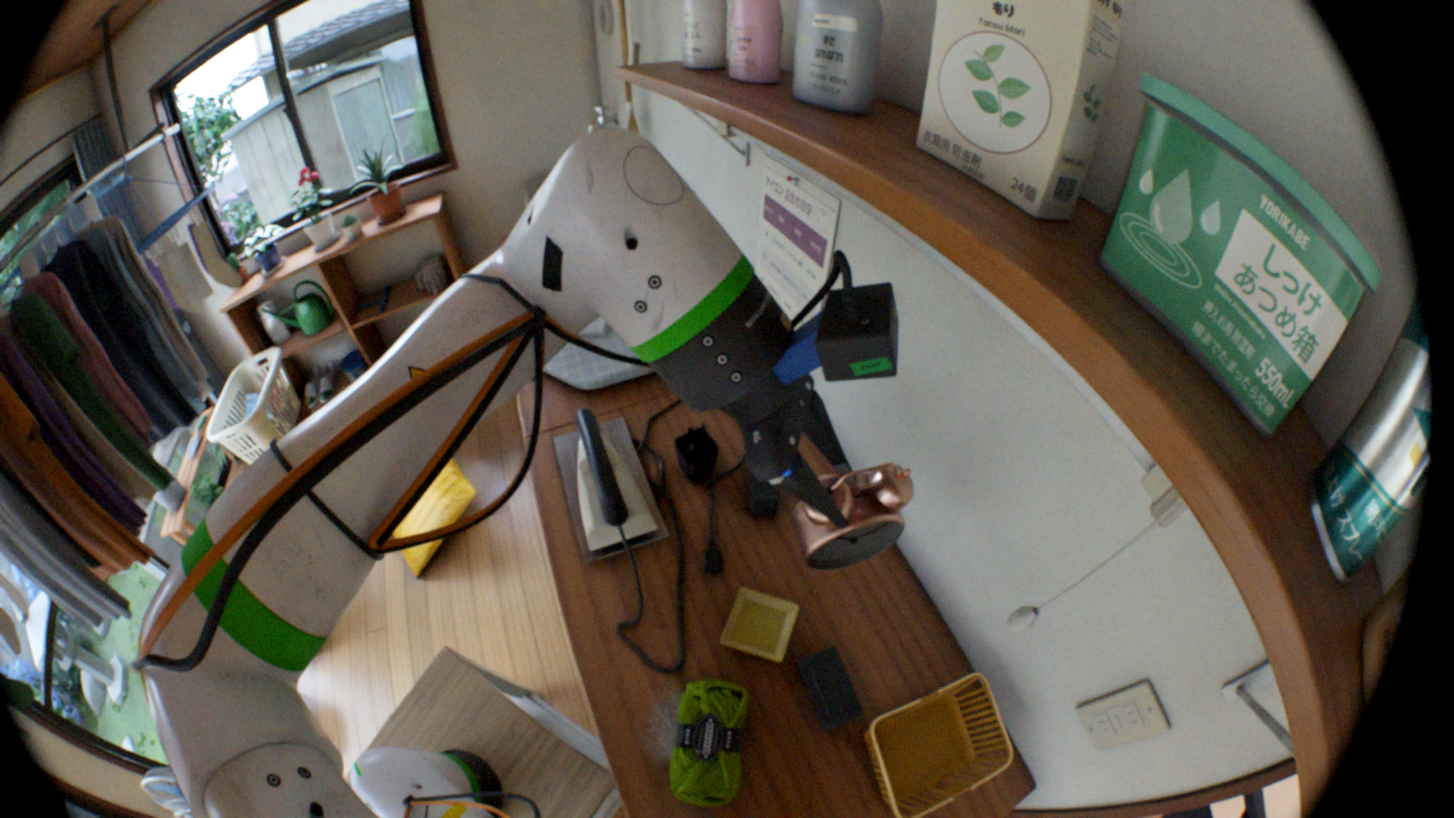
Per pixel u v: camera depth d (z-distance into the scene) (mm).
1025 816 357
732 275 275
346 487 226
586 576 628
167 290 920
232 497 182
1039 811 335
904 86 364
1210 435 88
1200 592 180
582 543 651
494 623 1262
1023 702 399
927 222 191
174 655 114
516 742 597
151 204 868
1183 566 201
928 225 191
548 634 1247
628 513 616
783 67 533
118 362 526
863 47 272
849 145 248
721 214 919
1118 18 95
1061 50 124
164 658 81
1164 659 208
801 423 344
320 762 143
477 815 373
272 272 1326
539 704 991
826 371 273
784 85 416
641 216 247
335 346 1885
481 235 1869
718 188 889
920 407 523
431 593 1316
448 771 447
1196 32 76
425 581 1344
